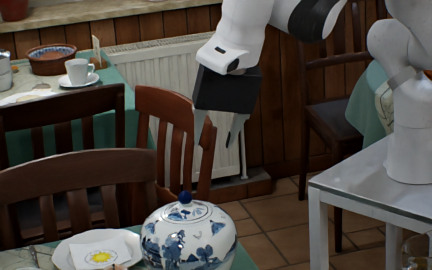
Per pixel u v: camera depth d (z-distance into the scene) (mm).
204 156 2536
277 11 1730
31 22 3668
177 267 1910
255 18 1680
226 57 1696
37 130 2753
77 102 2754
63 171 2317
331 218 3889
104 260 2131
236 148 4005
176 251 1901
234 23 1691
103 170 2338
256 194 4109
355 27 3826
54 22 3694
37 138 2767
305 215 3927
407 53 2261
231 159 4021
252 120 4133
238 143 4151
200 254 1902
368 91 3120
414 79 2314
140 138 2828
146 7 3783
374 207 2298
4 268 2143
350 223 3839
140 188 2866
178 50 3778
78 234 2228
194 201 2014
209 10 3904
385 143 2603
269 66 4069
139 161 2342
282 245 3707
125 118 3053
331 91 4200
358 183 2382
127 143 3076
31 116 2718
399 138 2355
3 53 3246
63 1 3910
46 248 2217
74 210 2348
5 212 2288
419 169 2350
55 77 3382
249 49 1714
